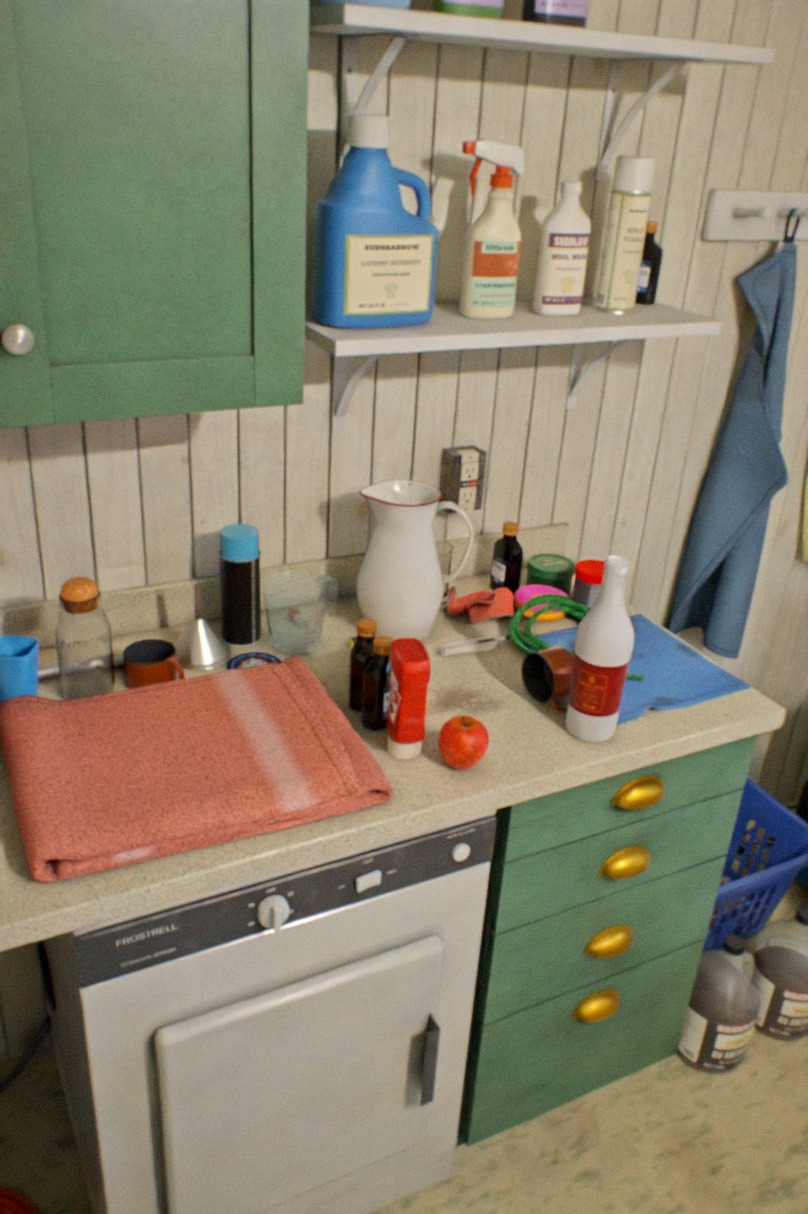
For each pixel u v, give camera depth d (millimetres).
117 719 1441
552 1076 1844
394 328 1532
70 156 1135
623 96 1742
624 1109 2012
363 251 1456
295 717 1468
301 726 1448
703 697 1647
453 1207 1815
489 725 1541
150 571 1718
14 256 1145
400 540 1678
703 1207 1841
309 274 1624
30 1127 1905
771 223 1982
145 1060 1361
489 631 1813
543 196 1754
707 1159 1926
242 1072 1412
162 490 1666
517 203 1737
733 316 2066
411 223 1475
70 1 1073
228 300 1285
